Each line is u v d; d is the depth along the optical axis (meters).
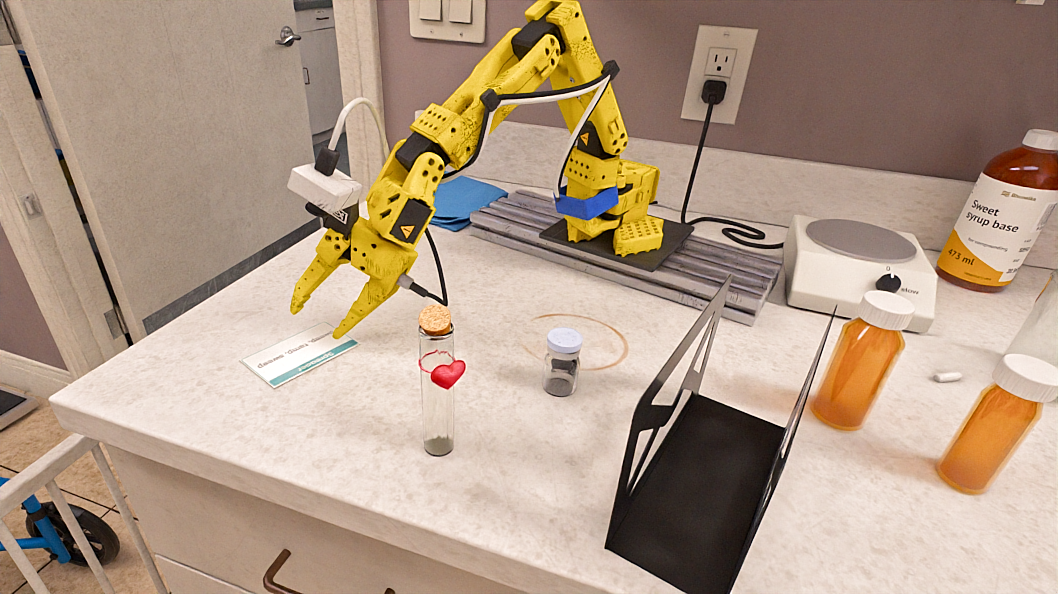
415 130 0.458
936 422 0.452
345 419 0.426
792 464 0.407
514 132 0.844
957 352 0.539
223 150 1.825
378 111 0.904
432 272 0.628
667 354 0.515
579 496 0.374
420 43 0.844
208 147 1.767
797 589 0.325
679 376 0.488
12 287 1.537
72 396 0.434
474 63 0.832
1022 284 0.667
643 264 0.586
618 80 0.778
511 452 0.405
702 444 0.418
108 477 0.659
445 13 0.805
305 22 3.676
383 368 0.480
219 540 0.501
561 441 0.416
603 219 0.609
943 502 0.383
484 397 0.454
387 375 0.472
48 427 1.658
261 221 2.059
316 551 0.453
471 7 0.788
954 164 0.698
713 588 0.321
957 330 0.573
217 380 0.457
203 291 1.869
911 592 0.326
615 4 0.735
